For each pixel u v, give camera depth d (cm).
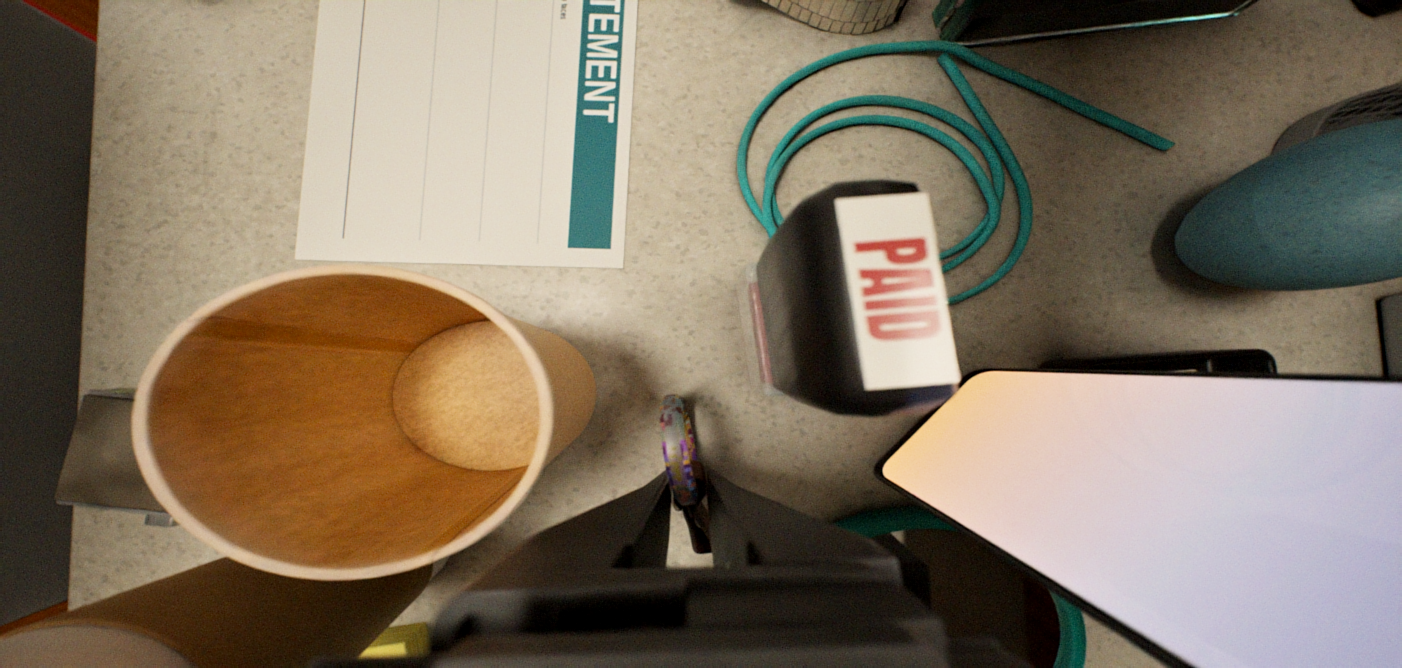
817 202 6.1
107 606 6.8
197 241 14.1
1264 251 11.0
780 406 14.0
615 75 14.4
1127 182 14.5
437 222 14.1
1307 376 6.3
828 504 13.8
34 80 17.0
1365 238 9.6
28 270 16.7
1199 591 5.3
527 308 14.1
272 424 9.7
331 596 8.7
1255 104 14.6
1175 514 6.1
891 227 5.7
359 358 11.7
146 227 14.1
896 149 14.5
